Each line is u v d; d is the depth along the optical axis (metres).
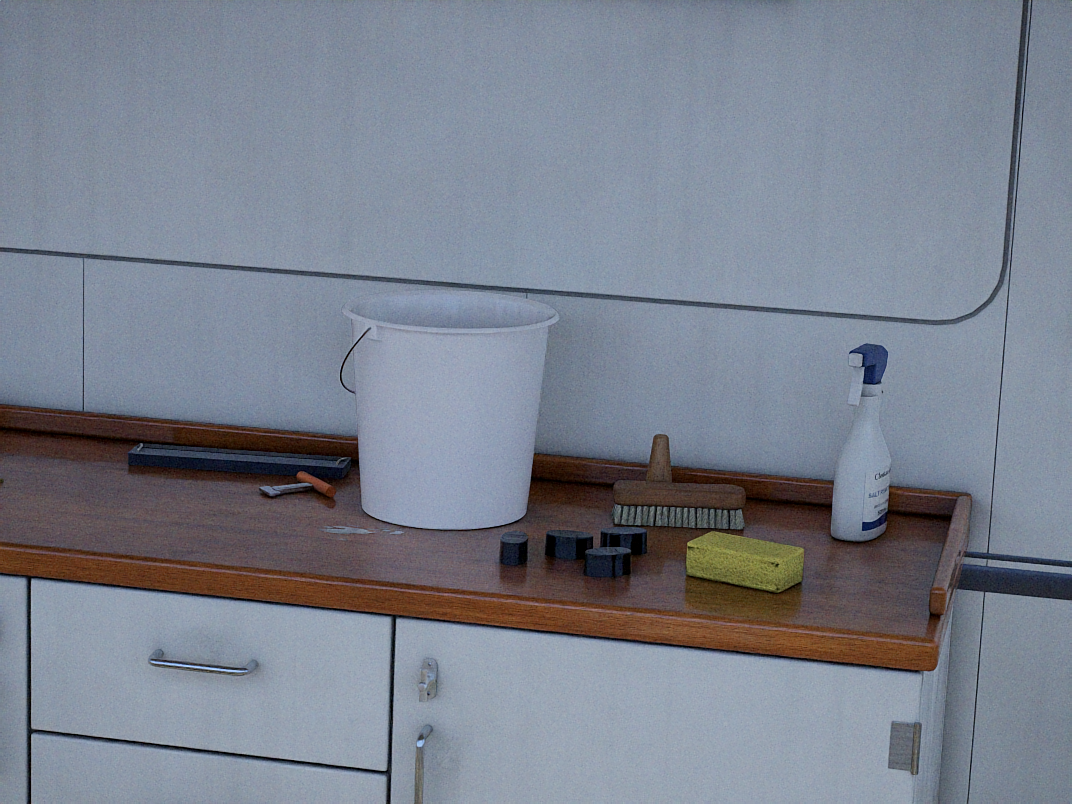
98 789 3.180
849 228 3.391
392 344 3.217
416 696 3.061
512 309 3.415
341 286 3.570
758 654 2.963
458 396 3.217
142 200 3.603
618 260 3.469
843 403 3.445
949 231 3.363
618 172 3.445
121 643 3.133
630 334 3.492
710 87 3.395
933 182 3.355
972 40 3.308
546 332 3.290
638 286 3.470
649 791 3.019
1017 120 3.319
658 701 2.995
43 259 3.661
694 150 3.416
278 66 3.521
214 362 3.634
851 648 2.918
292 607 3.075
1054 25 3.287
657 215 3.445
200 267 3.610
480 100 3.467
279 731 3.110
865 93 3.352
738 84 3.386
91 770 3.177
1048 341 3.369
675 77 3.403
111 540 3.160
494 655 3.029
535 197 3.477
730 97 3.392
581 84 3.432
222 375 3.635
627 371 3.503
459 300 3.440
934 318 3.390
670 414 3.502
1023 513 3.421
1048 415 3.388
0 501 3.319
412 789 3.086
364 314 3.371
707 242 3.437
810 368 3.446
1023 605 3.446
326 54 3.502
